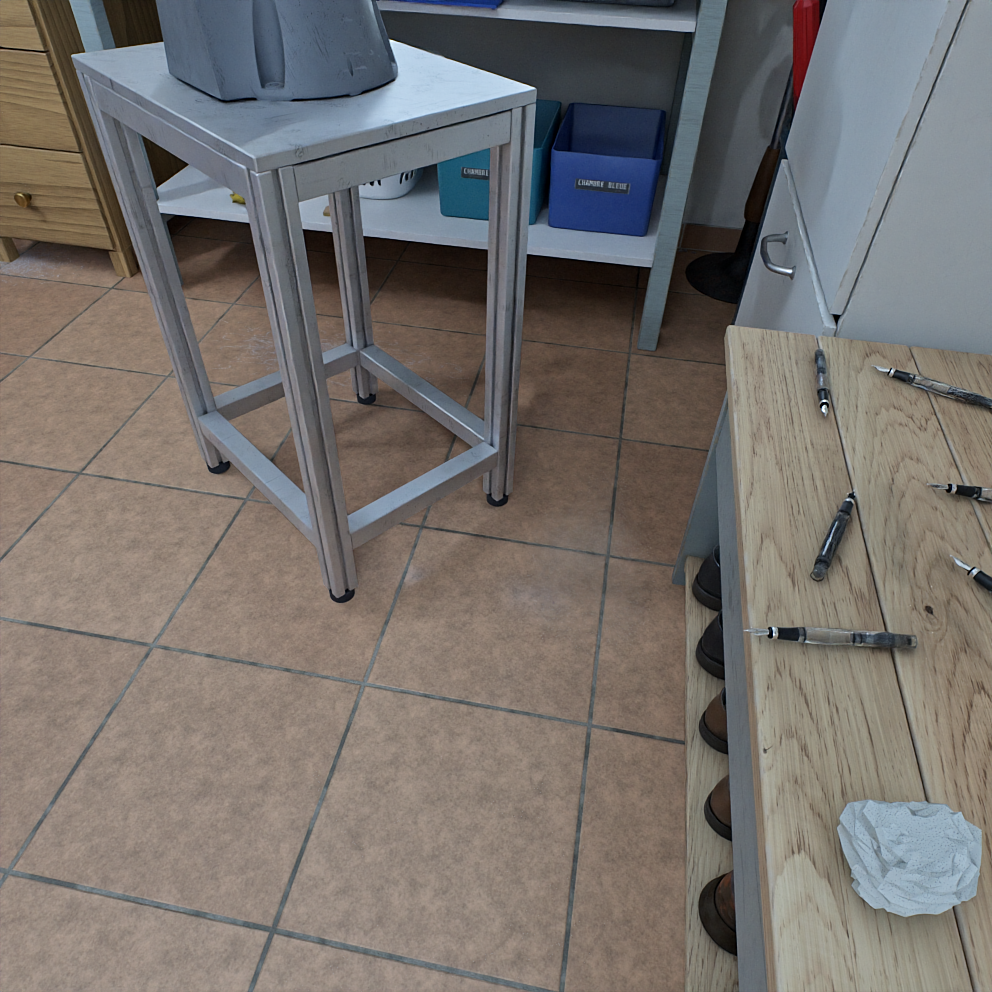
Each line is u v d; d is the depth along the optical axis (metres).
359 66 0.847
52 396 1.563
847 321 0.928
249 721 1.033
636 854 0.918
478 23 1.881
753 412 0.794
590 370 1.690
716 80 1.868
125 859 0.898
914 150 0.789
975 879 0.400
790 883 0.449
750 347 0.888
